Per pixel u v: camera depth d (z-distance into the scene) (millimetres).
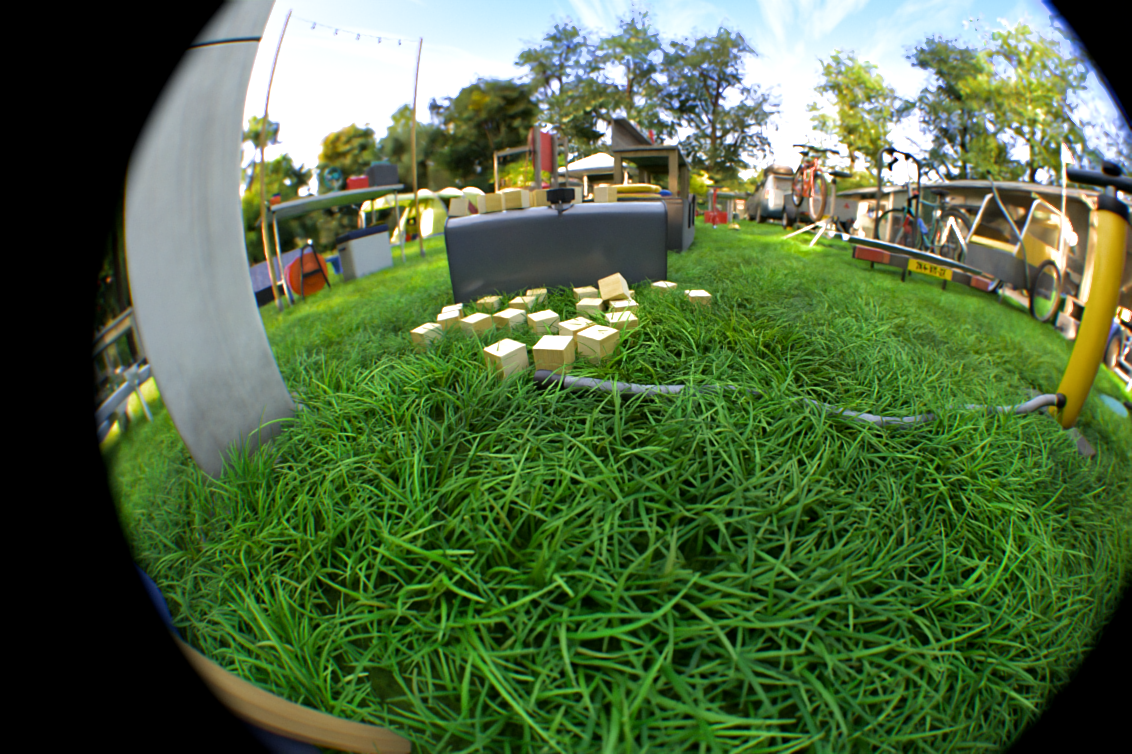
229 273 154
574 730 75
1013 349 472
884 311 703
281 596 74
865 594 146
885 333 606
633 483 254
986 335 581
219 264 133
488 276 747
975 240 1330
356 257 1637
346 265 1653
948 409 297
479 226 685
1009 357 421
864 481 244
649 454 304
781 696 93
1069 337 649
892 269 1767
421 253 2112
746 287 864
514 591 167
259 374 224
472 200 11210
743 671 102
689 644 131
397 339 567
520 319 607
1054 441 162
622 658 125
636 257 831
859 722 55
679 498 254
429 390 379
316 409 339
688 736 76
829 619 134
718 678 110
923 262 1191
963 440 236
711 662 123
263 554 99
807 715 68
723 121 14593
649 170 3270
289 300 1126
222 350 156
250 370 207
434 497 200
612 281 651
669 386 404
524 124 15980
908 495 205
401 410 332
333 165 27082
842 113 12470
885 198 8799
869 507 211
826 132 16604
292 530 133
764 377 383
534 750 65
